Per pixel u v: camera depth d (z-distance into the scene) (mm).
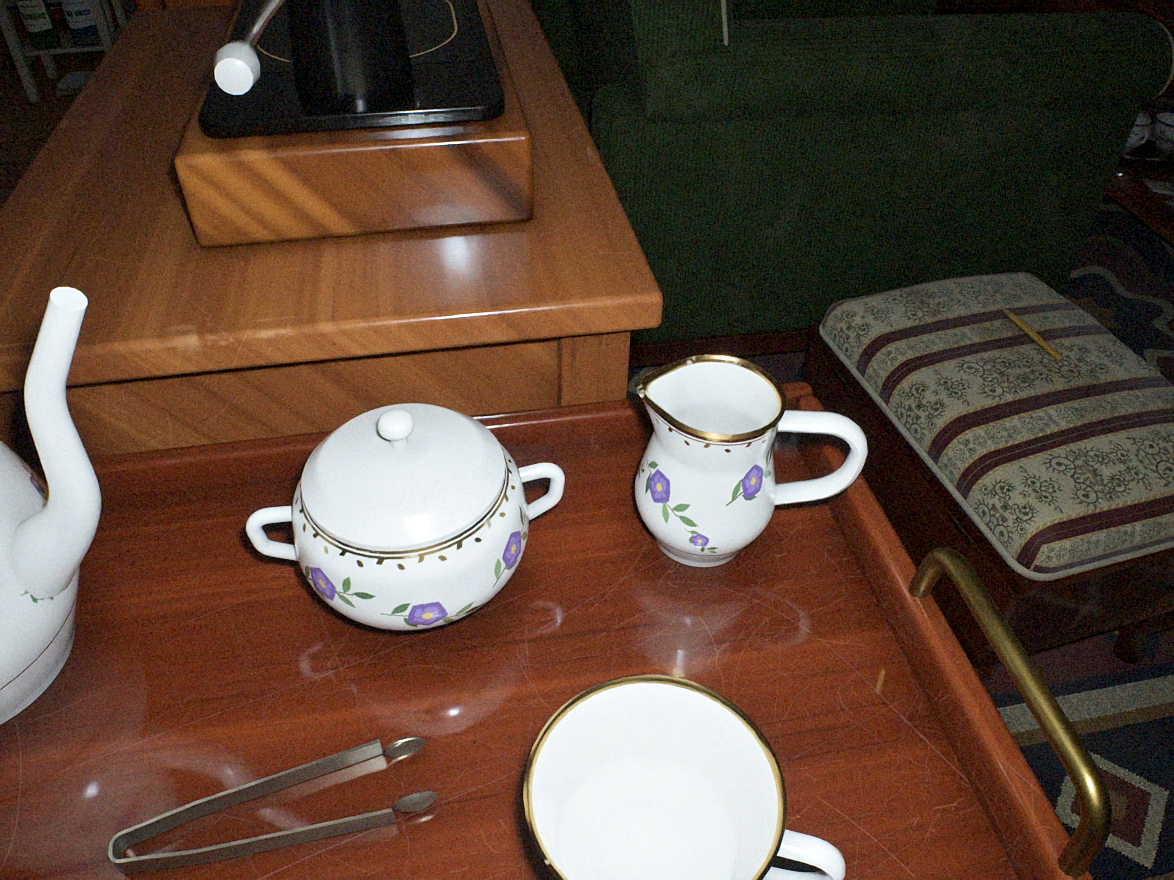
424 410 386
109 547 432
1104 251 1943
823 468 460
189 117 654
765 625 404
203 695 372
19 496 335
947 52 1139
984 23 1162
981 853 326
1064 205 1339
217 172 478
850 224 1293
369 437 366
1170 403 985
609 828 326
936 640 367
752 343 1401
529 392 549
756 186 1223
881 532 411
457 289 480
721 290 1333
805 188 1239
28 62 2489
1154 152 1949
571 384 531
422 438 366
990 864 323
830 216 1278
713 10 1063
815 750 358
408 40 583
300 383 513
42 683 367
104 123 646
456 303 470
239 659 386
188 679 378
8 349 433
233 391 508
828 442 458
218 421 521
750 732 300
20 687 349
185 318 457
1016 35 1157
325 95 503
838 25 1137
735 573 426
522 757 354
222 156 474
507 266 499
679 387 408
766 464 393
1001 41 1152
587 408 475
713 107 1120
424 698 373
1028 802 314
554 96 690
